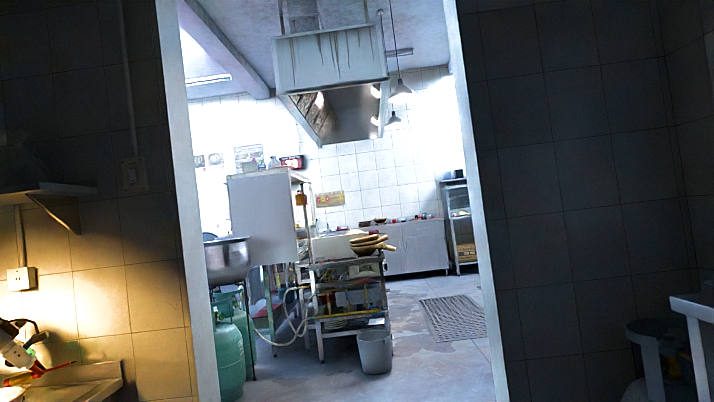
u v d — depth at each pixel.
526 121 1.400
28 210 1.468
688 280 1.362
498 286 1.388
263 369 2.983
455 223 6.300
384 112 3.686
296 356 3.180
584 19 1.403
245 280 3.128
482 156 1.404
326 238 3.225
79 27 1.480
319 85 2.804
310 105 3.671
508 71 1.408
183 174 1.518
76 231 1.429
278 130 6.492
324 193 6.417
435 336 3.229
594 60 1.397
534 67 1.405
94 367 1.424
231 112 6.533
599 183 1.384
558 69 1.401
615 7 1.399
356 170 6.418
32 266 1.461
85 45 1.477
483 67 1.412
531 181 1.394
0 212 1.473
